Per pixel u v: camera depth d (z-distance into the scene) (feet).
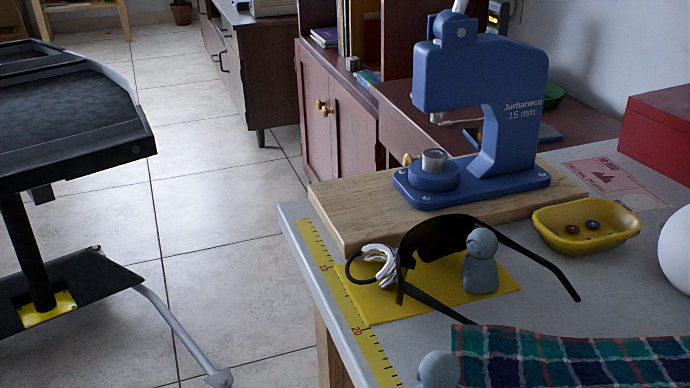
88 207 7.705
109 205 7.733
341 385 2.678
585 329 1.800
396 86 4.342
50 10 13.418
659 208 2.355
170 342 5.581
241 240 6.969
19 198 4.990
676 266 1.860
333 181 2.479
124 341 5.612
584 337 1.771
